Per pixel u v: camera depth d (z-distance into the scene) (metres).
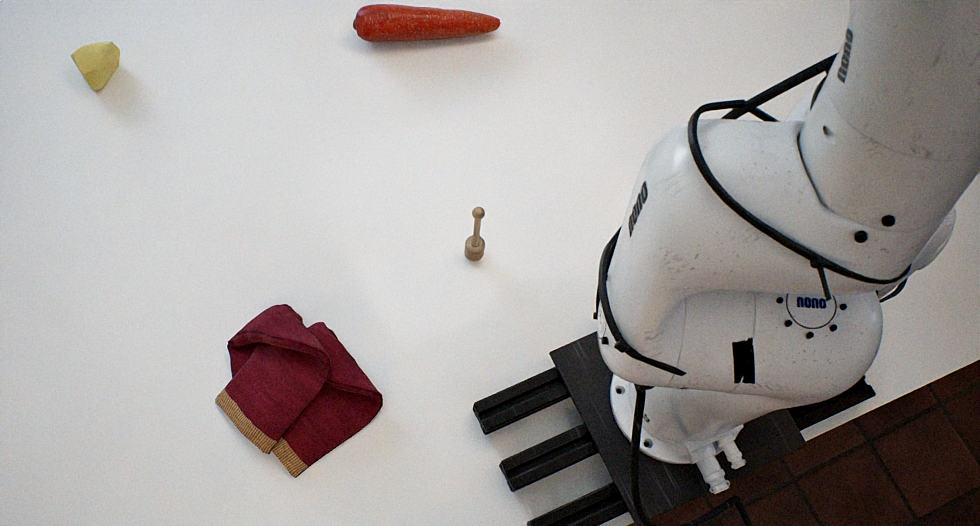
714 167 0.462
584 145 0.962
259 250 0.931
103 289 0.920
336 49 0.994
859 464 1.651
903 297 0.914
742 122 0.485
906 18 0.379
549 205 0.943
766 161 0.462
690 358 0.555
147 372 0.896
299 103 0.977
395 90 0.980
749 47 0.993
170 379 0.894
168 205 0.945
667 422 0.765
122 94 0.980
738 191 0.459
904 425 1.670
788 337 0.546
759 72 0.984
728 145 0.467
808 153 0.460
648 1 1.009
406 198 0.946
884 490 1.638
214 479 0.867
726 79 0.982
